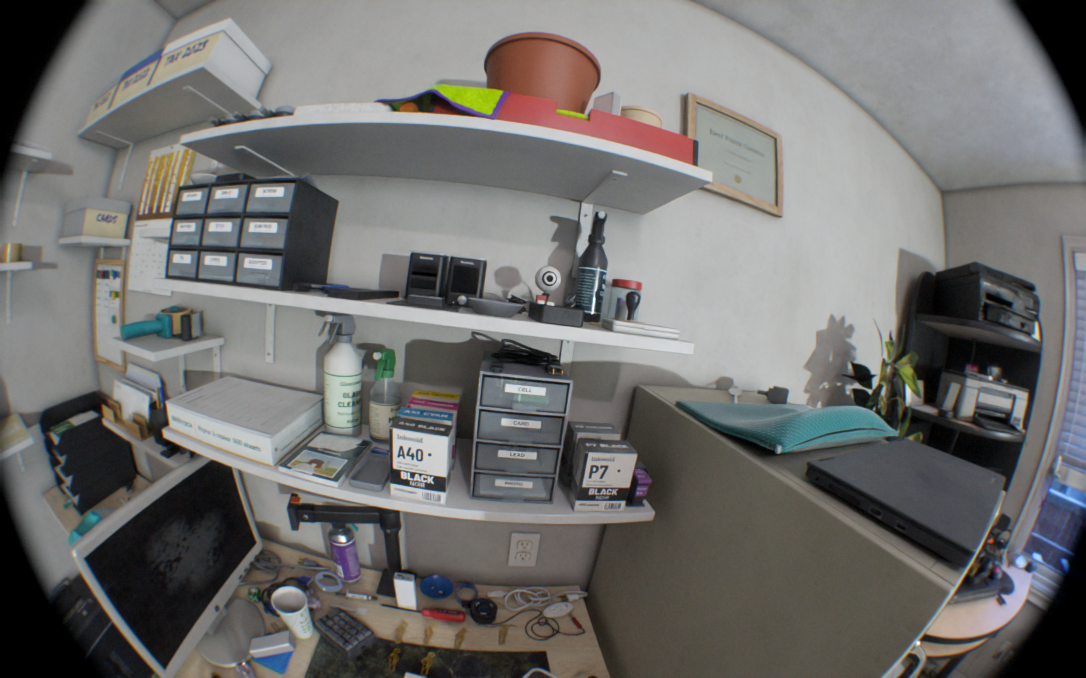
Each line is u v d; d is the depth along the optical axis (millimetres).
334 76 562
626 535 645
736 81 709
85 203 254
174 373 562
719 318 766
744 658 245
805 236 788
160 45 345
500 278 680
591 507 492
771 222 764
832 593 185
